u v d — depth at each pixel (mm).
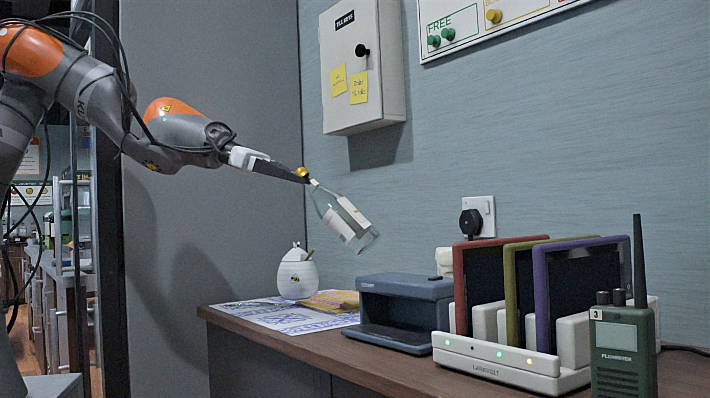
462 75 1138
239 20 1607
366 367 742
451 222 1175
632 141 834
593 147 891
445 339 708
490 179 1081
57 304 2265
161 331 1431
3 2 4784
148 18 1451
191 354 1475
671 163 784
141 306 1405
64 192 7161
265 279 1615
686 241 768
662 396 563
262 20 1651
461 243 721
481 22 1074
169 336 1443
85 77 1106
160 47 1467
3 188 1133
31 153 7974
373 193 1412
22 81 1139
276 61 1673
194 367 1477
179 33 1499
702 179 748
